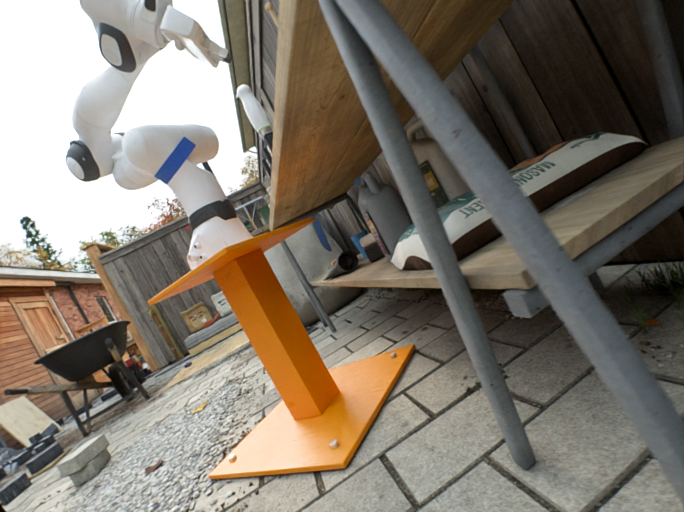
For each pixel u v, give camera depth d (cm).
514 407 42.1
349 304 229.4
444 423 62.3
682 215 58.6
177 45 75.5
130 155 82.3
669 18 47.5
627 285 70.4
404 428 66.8
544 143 76.0
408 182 35.2
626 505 33.7
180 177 86.6
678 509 30.1
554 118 71.1
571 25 59.6
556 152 51.5
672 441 21.2
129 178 99.7
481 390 66.1
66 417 513.2
